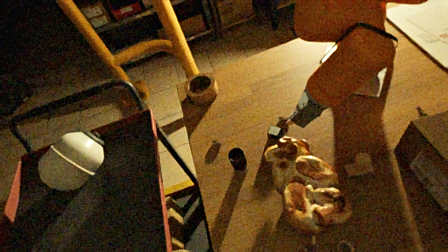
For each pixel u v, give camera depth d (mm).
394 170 587
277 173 575
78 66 2684
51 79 2660
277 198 611
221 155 715
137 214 694
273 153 604
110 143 864
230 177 671
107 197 746
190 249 1202
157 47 1878
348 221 550
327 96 464
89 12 1968
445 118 510
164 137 956
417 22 810
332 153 643
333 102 475
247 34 2328
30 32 3399
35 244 716
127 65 2493
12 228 764
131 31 2443
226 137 745
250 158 688
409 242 507
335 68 422
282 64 858
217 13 2292
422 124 514
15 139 2249
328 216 501
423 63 730
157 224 664
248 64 897
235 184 656
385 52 379
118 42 2489
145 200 712
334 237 539
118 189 753
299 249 541
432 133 500
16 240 738
